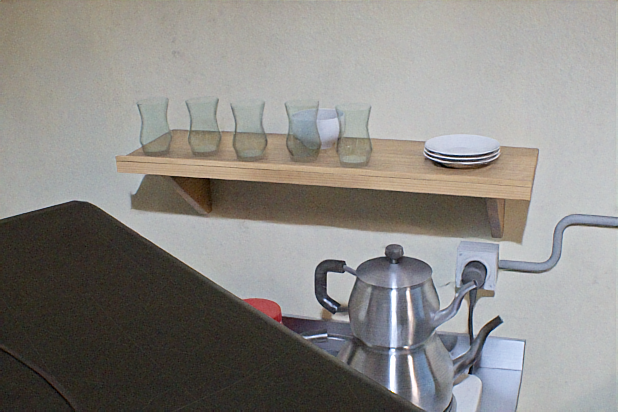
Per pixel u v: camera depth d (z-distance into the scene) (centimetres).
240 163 121.0
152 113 145.8
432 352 113.6
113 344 11.7
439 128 131.0
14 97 154.2
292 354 11.3
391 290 109.3
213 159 125.9
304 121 126.4
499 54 123.9
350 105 134.2
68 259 14.7
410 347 112.7
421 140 132.6
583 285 132.3
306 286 148.3
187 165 123.8
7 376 10.7
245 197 145.8
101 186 154.6
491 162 120.0
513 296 136.8
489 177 110.8
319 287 119.6
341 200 140.4
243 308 12.7
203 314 12.5
